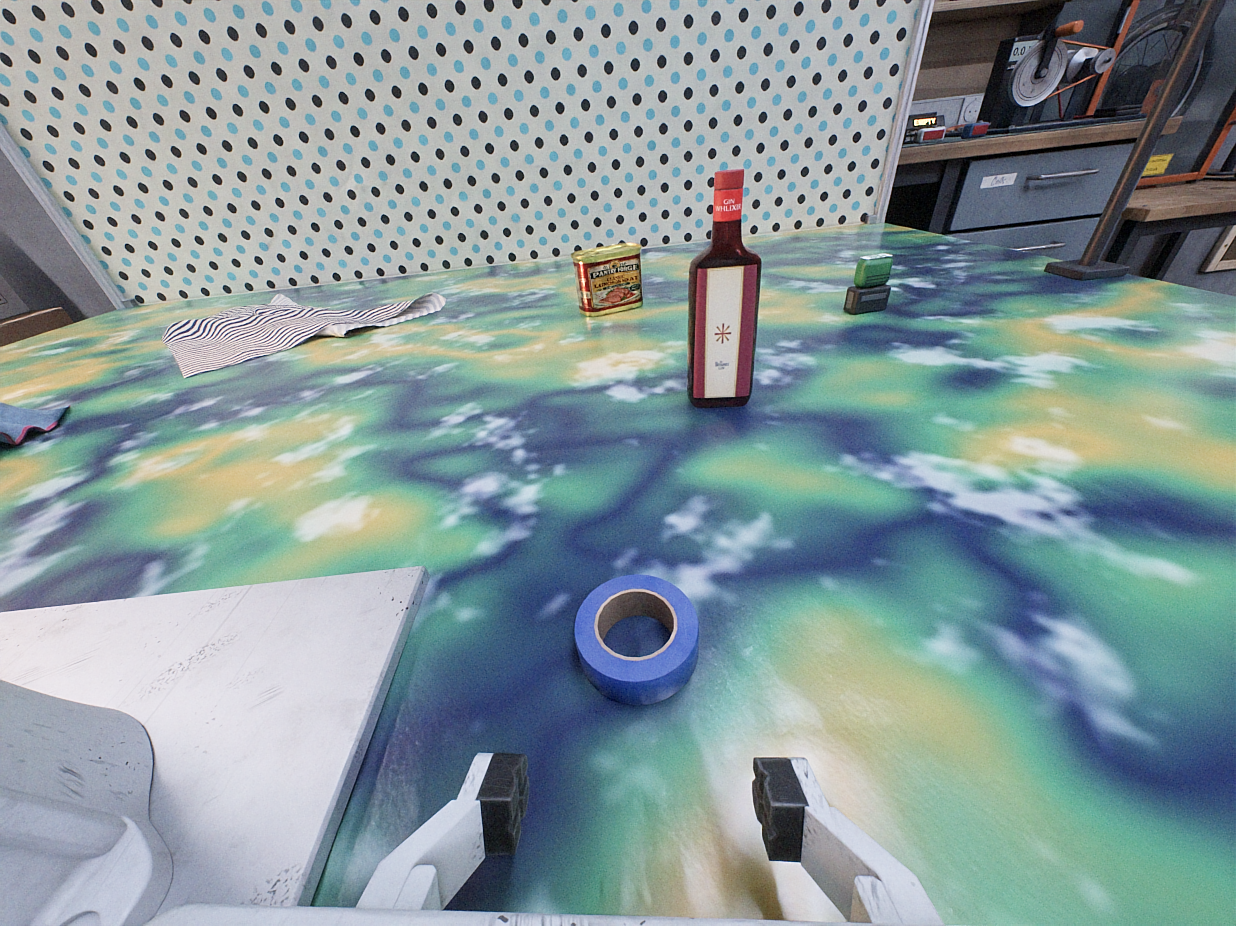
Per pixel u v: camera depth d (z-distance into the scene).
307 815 0.159
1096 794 0.151
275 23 0.830
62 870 0.138
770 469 0.317
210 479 0.378
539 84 0.902
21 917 0.130
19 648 0.233
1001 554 0.237
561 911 0.140
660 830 0.154
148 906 0.139
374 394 0.496
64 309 1.625
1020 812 0.149
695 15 0.859
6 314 1.468
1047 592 0.216
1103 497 0.264
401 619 0.226
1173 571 0.219
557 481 0.329
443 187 0.992
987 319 0.509
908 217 1.320
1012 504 0.266
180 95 0.879
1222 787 0.150
